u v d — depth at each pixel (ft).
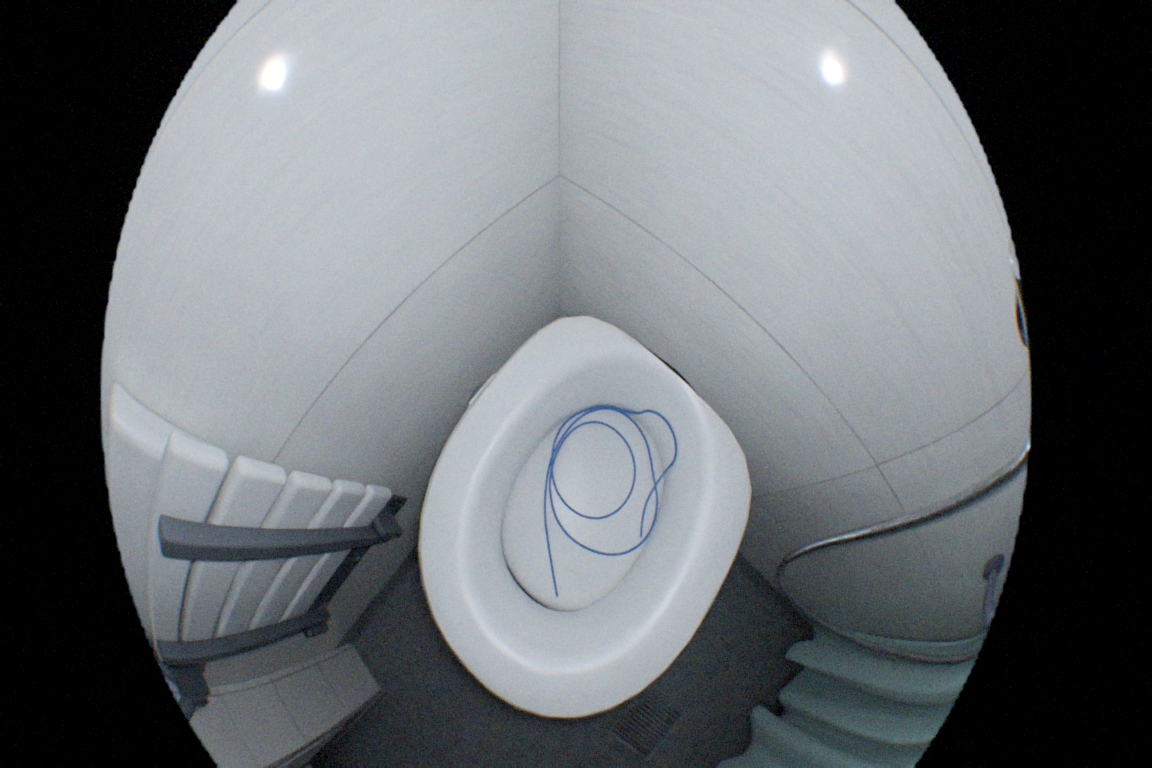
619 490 1.393
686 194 0.852
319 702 1.319
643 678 0.757
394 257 0.816
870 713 0.715
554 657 0.806
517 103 0.795
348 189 0.557
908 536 0.688
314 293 0.632
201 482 0.335
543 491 1.383
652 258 1.171
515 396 1.087
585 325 1.201
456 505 0.945
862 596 1.163
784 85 0.400
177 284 0.223
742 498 0.962
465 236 1.021
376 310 0.870
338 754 1.621
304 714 1.082
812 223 0.580
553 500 1.371
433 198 0.804
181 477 0.265
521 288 1.563
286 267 0.515
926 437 0.501
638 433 1.488
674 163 0.804
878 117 0.251
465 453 1.009
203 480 0.342
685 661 2.342
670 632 0.809
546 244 1.497
